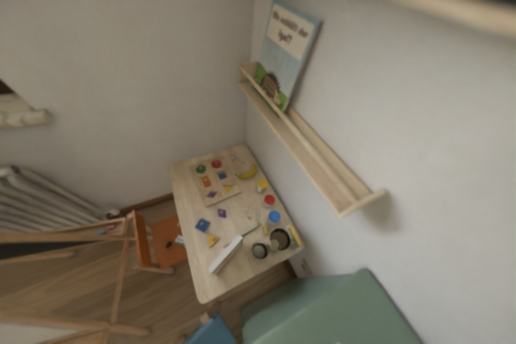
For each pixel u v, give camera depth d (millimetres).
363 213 476
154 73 673
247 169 1048
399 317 445
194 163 1040
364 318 437
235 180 995
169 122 869
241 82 755
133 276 1092
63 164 807
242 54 758
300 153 535
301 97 559
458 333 352
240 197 934
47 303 983
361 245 520
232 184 964
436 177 306
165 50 630
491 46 216
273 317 554
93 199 1066
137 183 1120
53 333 545
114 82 641
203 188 933
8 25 448
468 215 284
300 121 585
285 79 551
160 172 1131
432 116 287
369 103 372
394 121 339
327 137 511
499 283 275
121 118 754
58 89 590
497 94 223
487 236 271
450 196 297
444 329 374
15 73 519
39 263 1088
